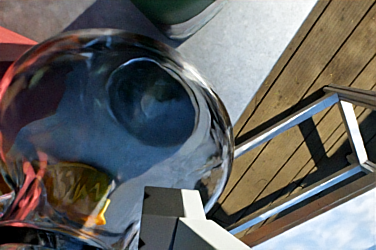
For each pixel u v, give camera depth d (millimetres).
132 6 229
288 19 249
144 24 237
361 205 513
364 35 971
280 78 1017
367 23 950
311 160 1240
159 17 102
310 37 952
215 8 156
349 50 993
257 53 262
